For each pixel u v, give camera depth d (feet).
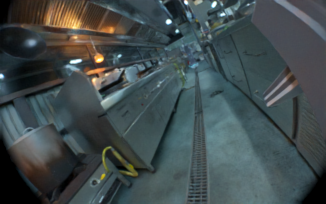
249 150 1.849
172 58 16.914
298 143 0.993
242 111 3.147
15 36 1.651
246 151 1.872
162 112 4.054
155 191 1.886
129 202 1.719
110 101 2.125
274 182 0.999
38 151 1.135
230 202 1.111
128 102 2.762
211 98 5.183
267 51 1.282
